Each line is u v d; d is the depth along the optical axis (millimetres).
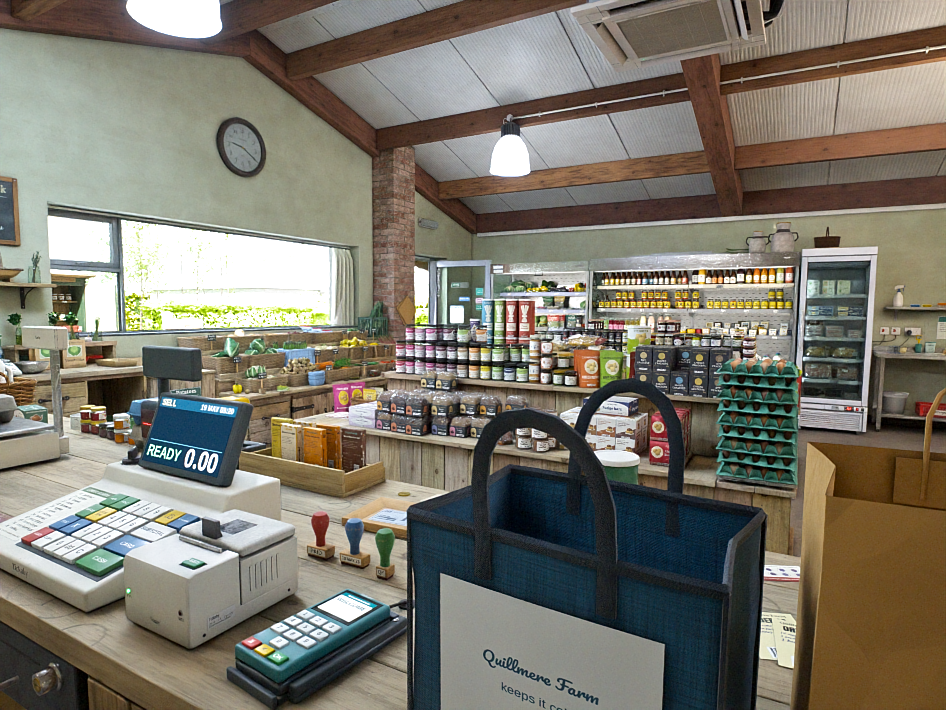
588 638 430
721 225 7610
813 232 7098
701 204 7649
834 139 5932
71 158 4279
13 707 1050
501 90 5961
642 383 603
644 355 2915
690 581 387
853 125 5728
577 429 633
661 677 402
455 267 9090
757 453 2324
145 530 899
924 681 342
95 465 1508
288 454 1402
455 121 6526
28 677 800
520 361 3384
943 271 6494
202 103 5184
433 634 521
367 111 6705
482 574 480
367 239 7238
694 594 389
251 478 1050
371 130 7019
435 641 520
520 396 3213
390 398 3267
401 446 3210
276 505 1046
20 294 4037
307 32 5455
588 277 7708
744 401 2358
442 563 507
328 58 5555
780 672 662
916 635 343
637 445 2748
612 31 3442
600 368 3068
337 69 5974
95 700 702
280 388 4957
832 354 6527
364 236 7186
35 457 1501
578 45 5144
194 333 5235
